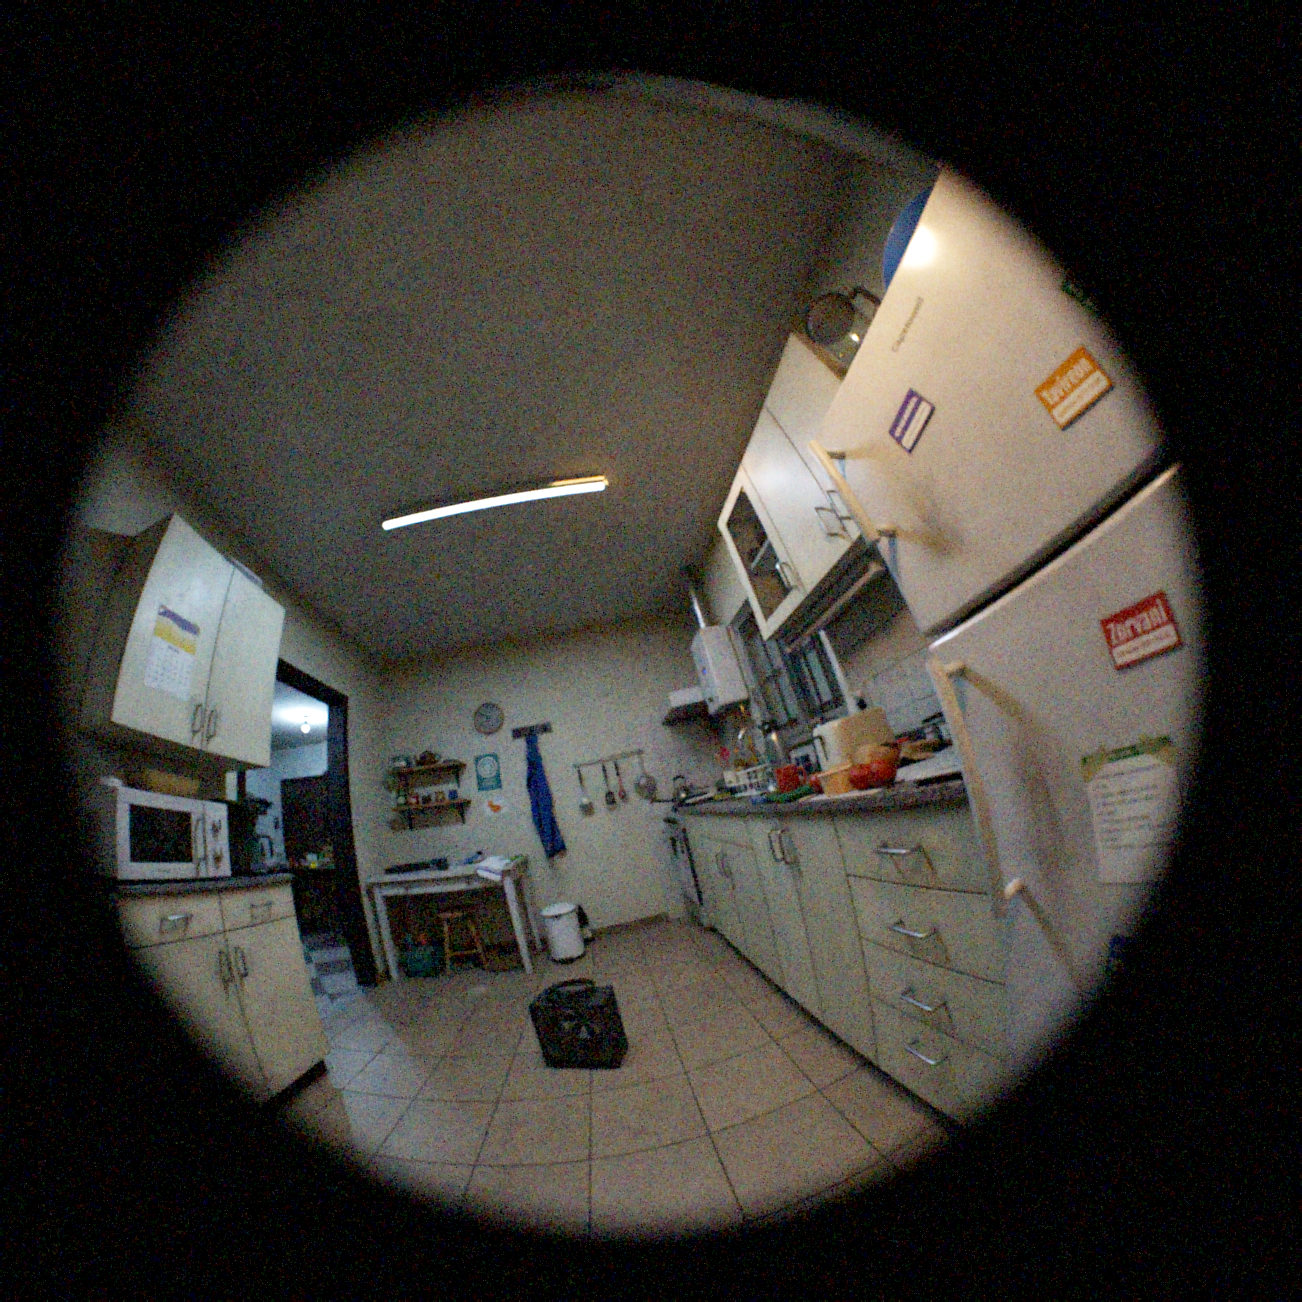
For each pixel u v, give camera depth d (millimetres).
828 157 542
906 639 1133
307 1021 788
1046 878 252
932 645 441
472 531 2060
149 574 679
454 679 3232
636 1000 1471
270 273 550
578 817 2894
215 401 808
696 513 2378
